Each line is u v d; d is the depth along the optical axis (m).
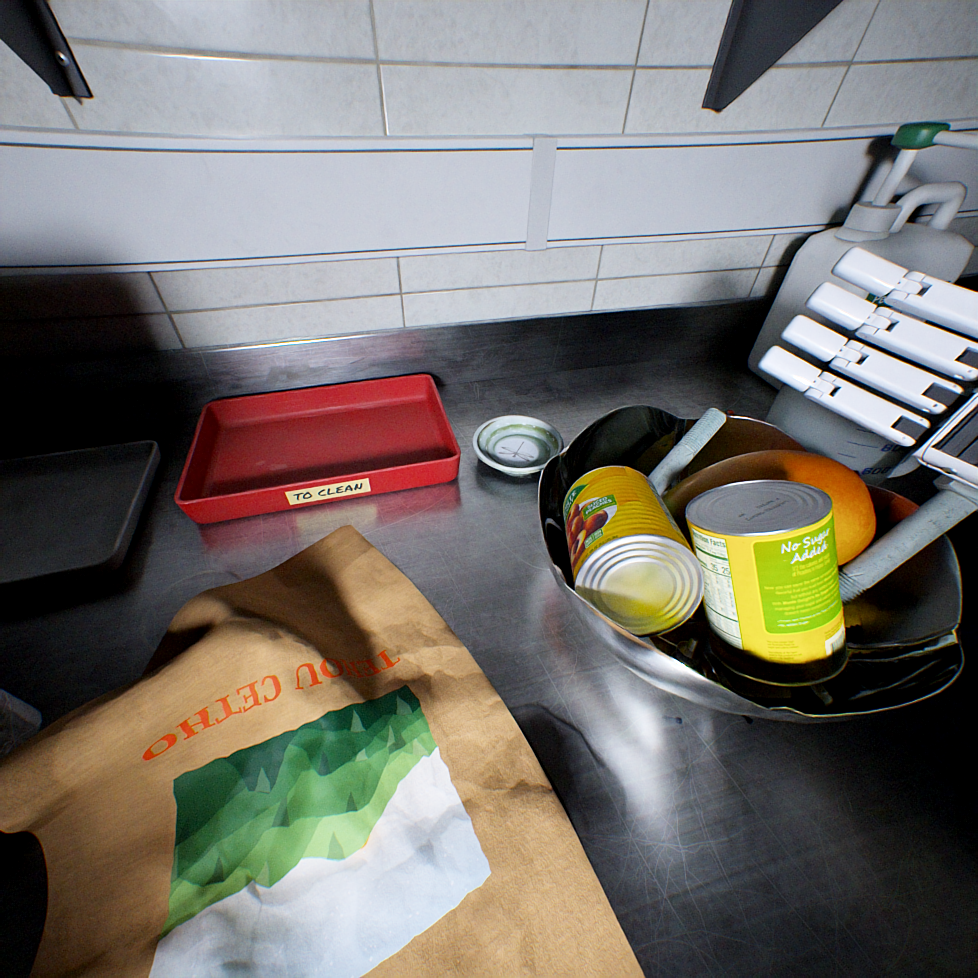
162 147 0.374
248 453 0.490
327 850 0.240
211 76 0.377
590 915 0.228
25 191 0.372
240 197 0.405
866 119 0.534
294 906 0.230
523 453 0.490
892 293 0.244
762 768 0.279
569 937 0.222
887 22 0.479
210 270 0.465
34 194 0.374
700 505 0.293
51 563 0.378
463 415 0.556
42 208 0.380
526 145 0.436
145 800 0.252
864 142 0.517
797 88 0.494
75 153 0.364
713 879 0.242
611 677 0.319
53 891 0.233
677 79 0.459
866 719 0.302
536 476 0.475
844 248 0.503
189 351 0.498
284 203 0.416
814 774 0.278
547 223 0.484
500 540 0.411
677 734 0.292
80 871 0.238
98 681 0.312
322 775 0.248
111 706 0.230
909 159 0.459
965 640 0.347
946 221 0.516
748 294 0.651
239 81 0.383
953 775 0.282
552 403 0.579
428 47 0.397
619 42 0.428
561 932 0.223
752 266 0.623
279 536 0.409
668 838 0.253
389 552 0.398
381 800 0.251
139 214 0.396
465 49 0.404
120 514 0.419
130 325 0.480
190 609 0.317
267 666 0.270
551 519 0.361
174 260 0.423
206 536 0.408
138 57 0.363
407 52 0.396
